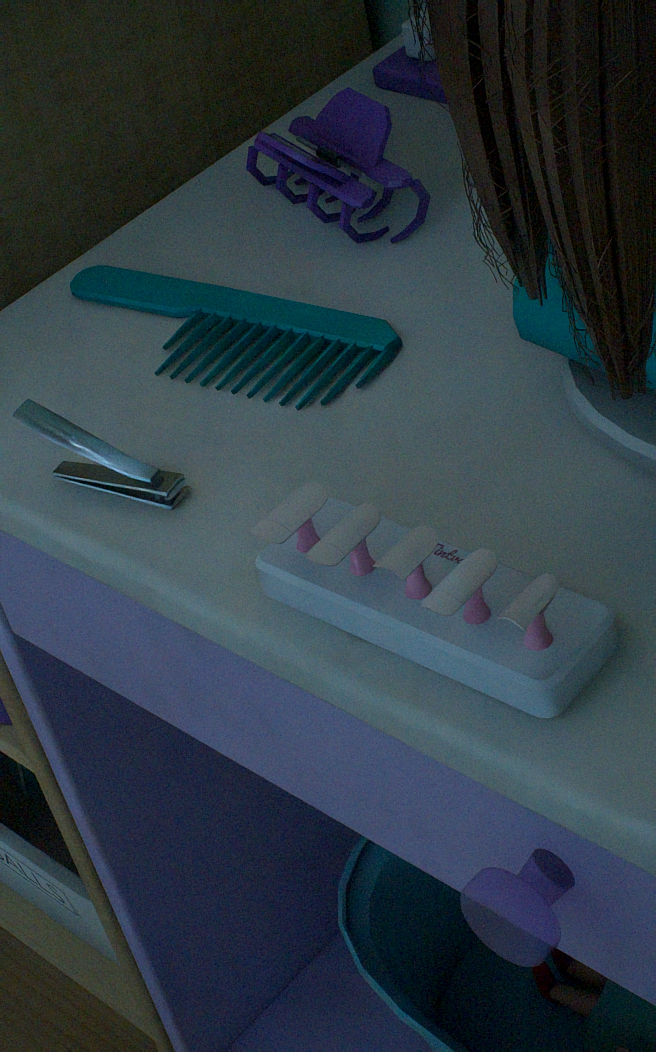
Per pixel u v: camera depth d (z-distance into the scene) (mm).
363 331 699
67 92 818
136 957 970
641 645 550
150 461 670
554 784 517
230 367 707
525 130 487
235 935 1013
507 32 490
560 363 668
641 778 511
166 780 923
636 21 464
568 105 480
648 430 609
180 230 797
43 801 1318
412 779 616
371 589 569
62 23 803
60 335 749
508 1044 1005
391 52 891
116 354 730
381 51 894
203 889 977
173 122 872
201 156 893
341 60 944
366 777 640
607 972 603
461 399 663
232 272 761
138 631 702
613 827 504
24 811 1310
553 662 530
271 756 686
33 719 851
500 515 609
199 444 672
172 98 866
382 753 620
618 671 544
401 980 983
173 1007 992
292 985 1068
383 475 637
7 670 909
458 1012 1027
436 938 1032
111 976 1193
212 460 663
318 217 768
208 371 708
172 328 737
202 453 668
